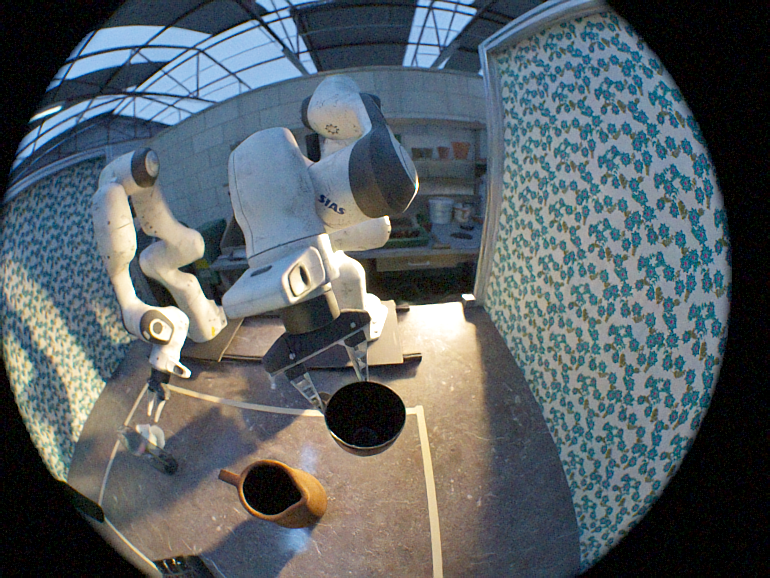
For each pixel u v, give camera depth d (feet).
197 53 5.438
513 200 1.758
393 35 7.963
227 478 0.714
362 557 0.616
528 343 1.652
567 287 1.173
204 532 0.562
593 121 0.608
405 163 0.711
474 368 1.870
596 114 0.558
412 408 1.622
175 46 3.746
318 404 0.783
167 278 1.853
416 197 6.145
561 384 1.140
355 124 1.064
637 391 0.437
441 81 4.454
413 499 0.977
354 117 0.991
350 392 0.880
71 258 1.156
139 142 10.086
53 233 0.774
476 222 5.760
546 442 1.058
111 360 1.727
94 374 1.325
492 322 2.358
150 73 4.883
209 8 2.469
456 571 0.408
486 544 0.538
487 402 1.539
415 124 4.956
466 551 0.537
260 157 0.580
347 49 9.397
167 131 4.774
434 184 5.890
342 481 1.135
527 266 1.672
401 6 5.174
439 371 1.909
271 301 0.494
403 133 5.333
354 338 0.867
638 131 0.312
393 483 1.101
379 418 0.904
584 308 0.998
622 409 0.507
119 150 8.254
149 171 1.081
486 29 5.818
